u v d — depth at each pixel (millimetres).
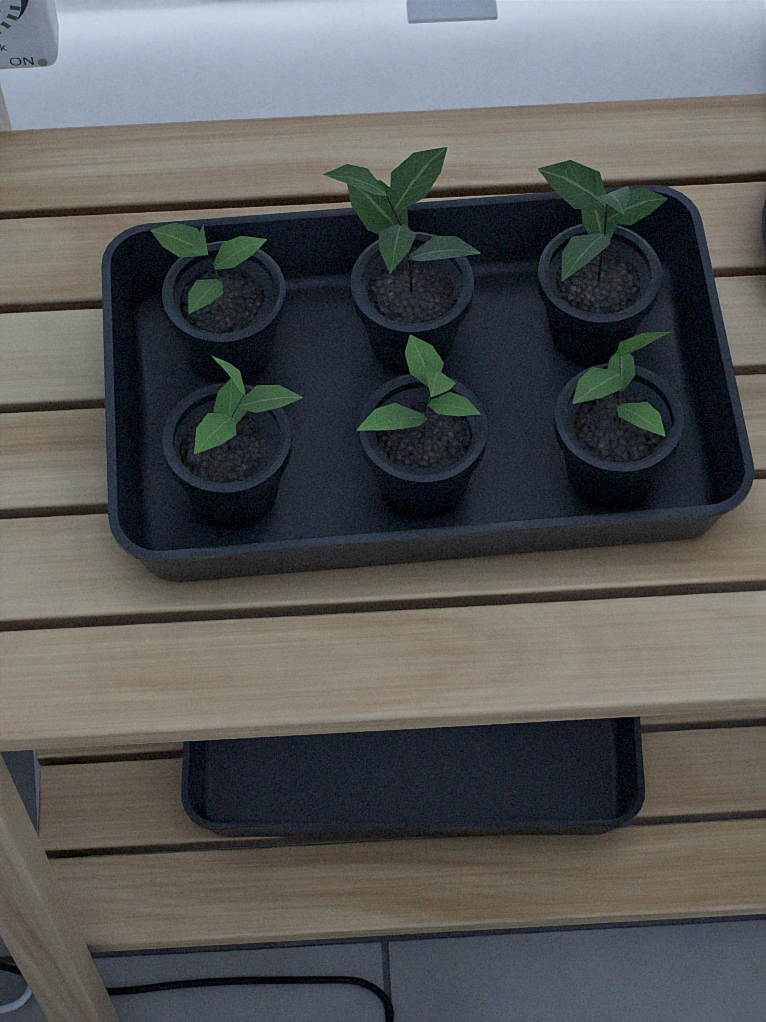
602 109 1323
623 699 1115
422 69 1573
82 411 1211
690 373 1214
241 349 1166
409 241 1110
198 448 1090
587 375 1099
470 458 1115
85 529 1171
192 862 1594
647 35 1589
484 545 1135
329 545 1102
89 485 1185
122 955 1843
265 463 1130
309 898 1578
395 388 1140
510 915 1570
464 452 1132
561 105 1325
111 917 1572
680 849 1596
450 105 1555
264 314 1179
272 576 1155
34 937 1398
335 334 1235
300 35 1592
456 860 1593
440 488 1118
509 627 1137
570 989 1825
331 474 1186
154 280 1240
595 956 1839
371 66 1575
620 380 1101
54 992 1513
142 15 1603
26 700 1117
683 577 1152
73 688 1121
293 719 1111
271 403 1093
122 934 1565
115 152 1309
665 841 1599
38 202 1289
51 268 1263
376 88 1564
